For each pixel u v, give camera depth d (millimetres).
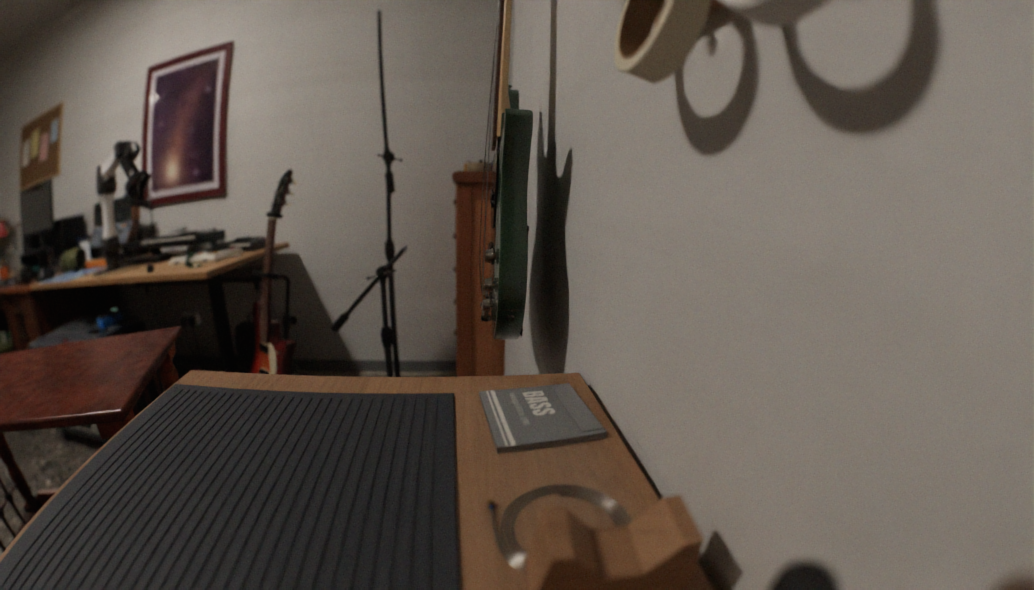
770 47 151
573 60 516
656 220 314
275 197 1221
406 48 1633
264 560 182
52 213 1171
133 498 191
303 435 324
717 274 232
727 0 119
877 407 108
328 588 175
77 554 115
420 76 1688
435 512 251
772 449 172
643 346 344
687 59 235
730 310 219
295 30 1507
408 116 1741
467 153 1833
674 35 174
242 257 1356
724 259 224
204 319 1879
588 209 494
